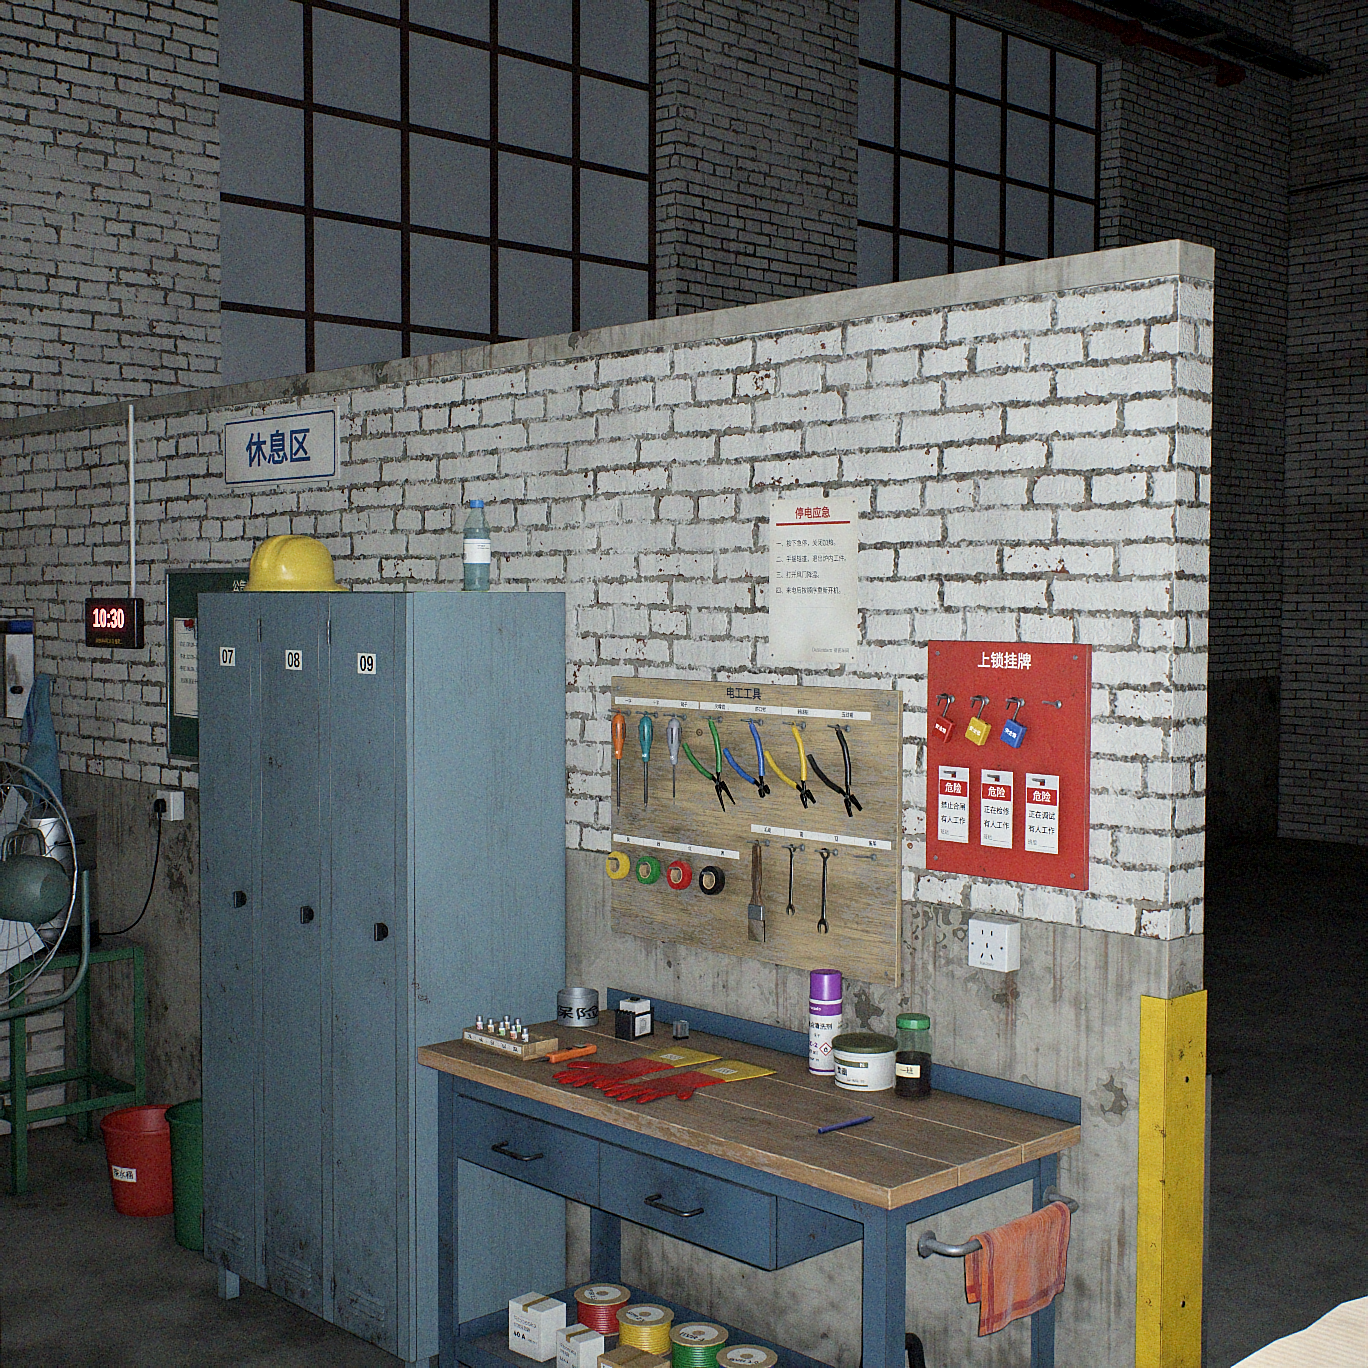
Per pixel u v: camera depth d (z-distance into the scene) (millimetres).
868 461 3679
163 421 5712
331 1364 4356
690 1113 3407
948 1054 3576
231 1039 4627
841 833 3734
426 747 4086
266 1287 4543
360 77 8390
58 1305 4712
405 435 4801
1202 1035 3303
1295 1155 6006
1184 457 3201
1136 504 3242
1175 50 12201
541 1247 4365
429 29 8612
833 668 3762
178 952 5741
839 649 3740
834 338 3733
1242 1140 6170
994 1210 3508
